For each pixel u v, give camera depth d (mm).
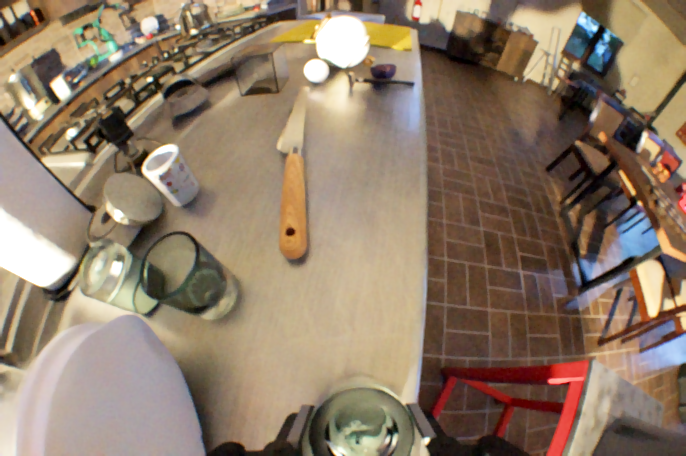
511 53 2799
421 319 176
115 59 951
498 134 2016
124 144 194
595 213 1623
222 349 149
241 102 326
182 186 195
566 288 1201
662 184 811
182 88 301
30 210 82
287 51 481
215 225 203
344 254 200
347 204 228
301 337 162
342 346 161
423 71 2709
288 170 219
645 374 852
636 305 1153
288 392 140
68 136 281
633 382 838
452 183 1555
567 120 2728
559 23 2250
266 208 218
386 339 167
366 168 256
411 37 652
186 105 283
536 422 798
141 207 174
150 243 186
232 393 134
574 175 1733
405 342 166
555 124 2497
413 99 359
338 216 219
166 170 168
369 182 245
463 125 2004
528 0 2143
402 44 557
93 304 141
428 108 2101
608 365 926
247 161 251
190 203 214
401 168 261
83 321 130
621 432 178
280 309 171
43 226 100
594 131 1253
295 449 70
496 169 1705
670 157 1104
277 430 125
